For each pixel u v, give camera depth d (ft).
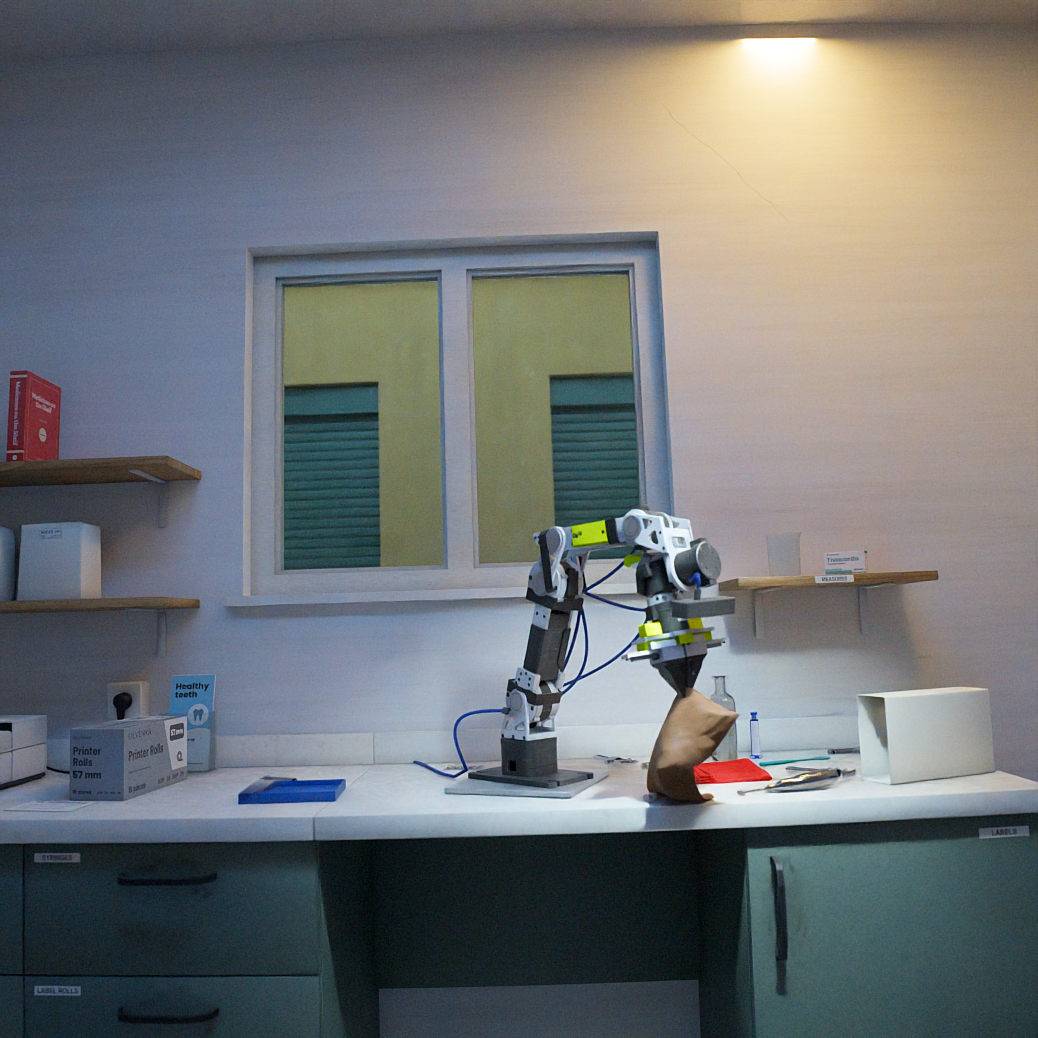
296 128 7.069
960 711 5.084
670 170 6.978
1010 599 6.529
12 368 6.860
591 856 6.162
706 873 5.789
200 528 6.683
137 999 4.587
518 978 6.068
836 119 7.014
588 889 6.135
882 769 5.159
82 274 6.946
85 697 6.540
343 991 5.123
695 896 6.118
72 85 7.152
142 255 6.957
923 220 6.900
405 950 6.101
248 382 6.917
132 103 7.122
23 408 6.227
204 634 6.585
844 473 6.663
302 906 4.637
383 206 6.975
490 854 6.174
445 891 6.147
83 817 4.685
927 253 6.866
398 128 7.055
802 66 7.075
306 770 6.199
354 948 5.480
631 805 4.653
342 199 6.987
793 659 6.501
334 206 6.981
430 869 6.167
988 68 7.055
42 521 6.707
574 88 7.076
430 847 6.185
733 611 4.591
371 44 7.151
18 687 6.555
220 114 7.095
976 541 6.586
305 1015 4.568
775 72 7.071
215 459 6.746
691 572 4.477
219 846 4.680
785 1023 4.528
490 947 6.096
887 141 6.985
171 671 6.555
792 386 6.750
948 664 6.479
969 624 6.512
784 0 6.833
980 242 6.872
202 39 7.064
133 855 4.680
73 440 6.781
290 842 4.678
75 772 5.196
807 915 4.594
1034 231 6.878
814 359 6.774
